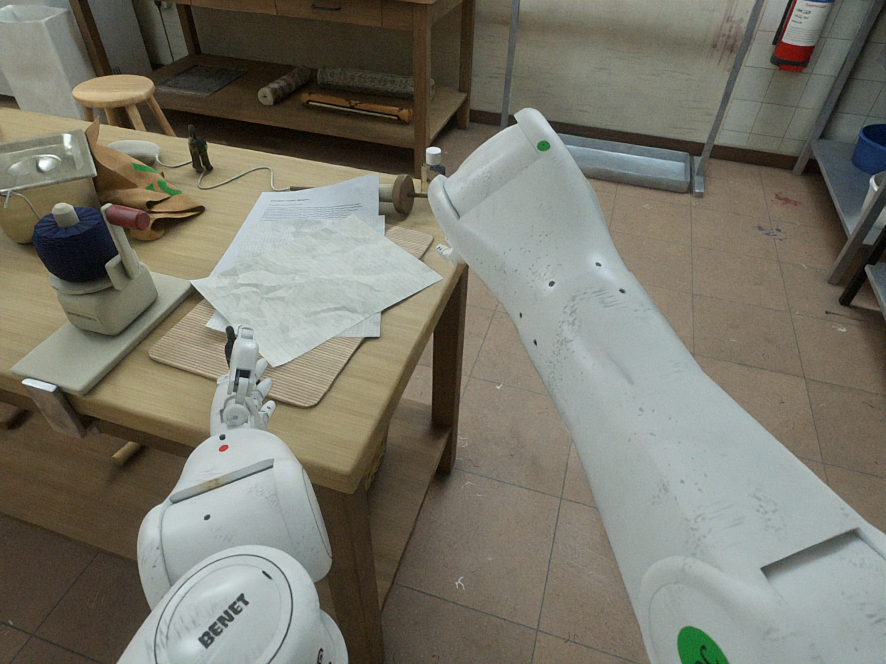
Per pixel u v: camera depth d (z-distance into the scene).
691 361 0.302
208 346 0.705
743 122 2.790
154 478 1.231
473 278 2.122
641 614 0.269
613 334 0.303
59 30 2.539
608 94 2.896
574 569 1.311
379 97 2.902
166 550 0.318
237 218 0.934
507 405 1.670
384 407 0.649
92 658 1.149
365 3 2.194
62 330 0.706
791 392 1.737
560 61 2.865
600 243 0.345
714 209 2.546
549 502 1.437
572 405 0.309
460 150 2.926
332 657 0.322
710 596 0.228
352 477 0.588
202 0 2.385
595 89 2.899
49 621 1.199
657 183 2.654
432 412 1.342
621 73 2.816
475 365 1.787
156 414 0.630
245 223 0.922
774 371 1.802
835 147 2.640
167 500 0.354
